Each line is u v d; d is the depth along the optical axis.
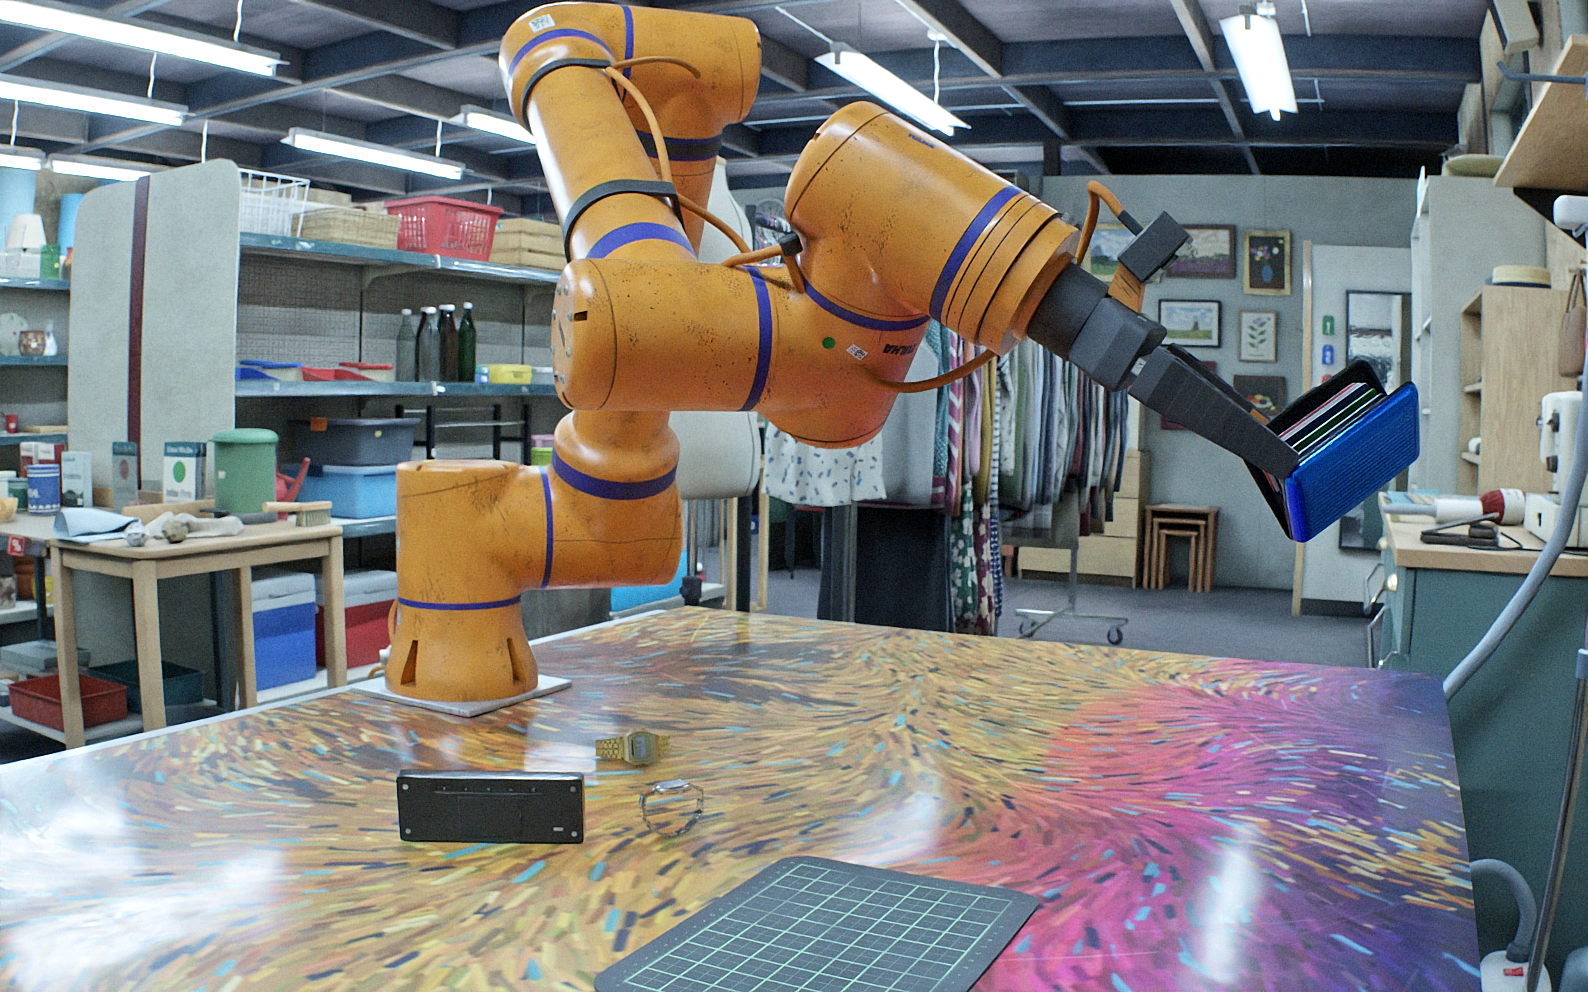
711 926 0.867
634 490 1.510
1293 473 0.697
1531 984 1.617
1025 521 4.601
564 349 0.799
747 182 10.947
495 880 0.941
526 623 3.735
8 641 4.616
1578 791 1.832
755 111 8.376
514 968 0.786
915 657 1.859
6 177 7.078
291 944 0.787
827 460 3.065
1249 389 7.482
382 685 1.540
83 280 3.657
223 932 0.791
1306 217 7.258
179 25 5.560
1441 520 2.387
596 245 0.863
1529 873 1.874
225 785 1.118
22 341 4.789
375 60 6.183
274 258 3.998
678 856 1.016
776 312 0.810
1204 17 5.666
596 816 1.110
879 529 3.540
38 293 5.163
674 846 1.040
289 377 3.746
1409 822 1.062
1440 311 4.013
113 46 5.896
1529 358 3.187
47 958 0.703
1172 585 7.627
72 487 3.497
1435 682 1.647
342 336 4.342
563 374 0.798
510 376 4.785
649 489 1.522
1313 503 0.716
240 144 8.698
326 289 4.349
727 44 1.252
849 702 1.573
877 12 6.026
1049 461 4.192
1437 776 1.200
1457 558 1.906
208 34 5.747
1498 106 5.166
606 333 0.768
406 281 4.631
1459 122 6.837
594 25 1.197
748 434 2.485
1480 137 5.721
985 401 3.609
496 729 1.392
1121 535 7.484
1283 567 7.485
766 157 9.005
